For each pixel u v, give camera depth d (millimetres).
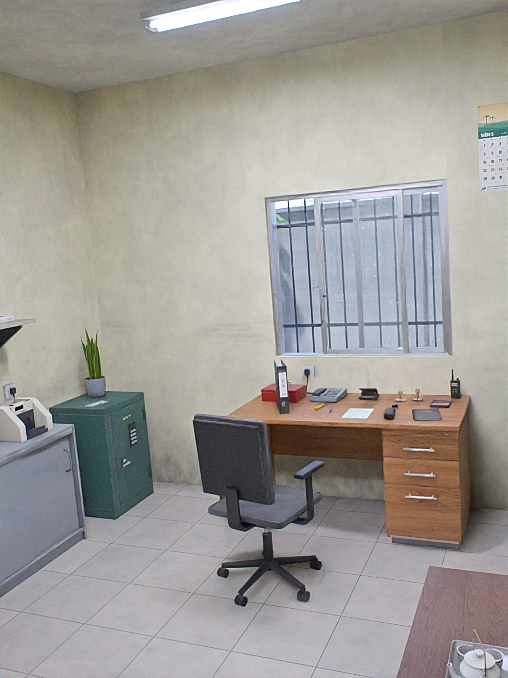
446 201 4066
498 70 3813
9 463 3649
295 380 4610
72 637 3166
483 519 4102
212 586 3540
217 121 4518
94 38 3704
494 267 3994
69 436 4155
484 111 3873
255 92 4383
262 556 3834
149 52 4042
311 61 4210
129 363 5117
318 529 4133
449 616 2316
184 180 4684
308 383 4577
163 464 5150
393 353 4359
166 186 4746
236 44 4012
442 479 3656
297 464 4710
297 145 4333
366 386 4422
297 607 3277
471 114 3905
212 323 4785
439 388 4239
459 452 3628
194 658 2934
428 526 3730
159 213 4803
